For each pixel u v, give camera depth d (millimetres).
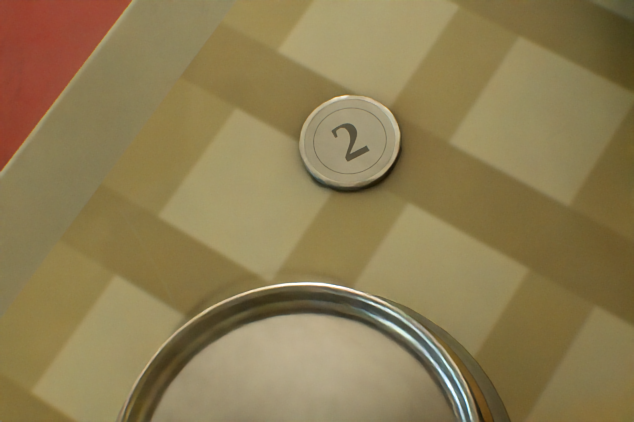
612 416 339
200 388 232
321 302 236
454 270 356
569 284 352
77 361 356
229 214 367
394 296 355
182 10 392
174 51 387
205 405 230
